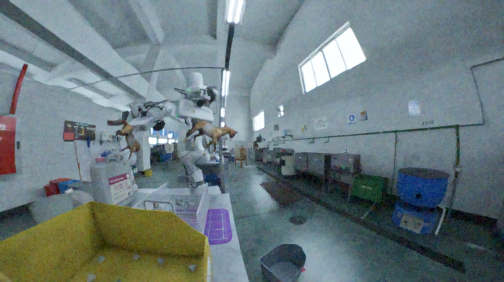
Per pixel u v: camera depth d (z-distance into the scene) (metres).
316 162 2.516
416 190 0.499
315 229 1.110
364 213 1.103
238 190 2.701
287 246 0.735
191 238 0.192
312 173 3.225
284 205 1.875
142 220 0.158
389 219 0.771
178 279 0.113
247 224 1.373
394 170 1.047
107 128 1.876
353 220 1.058
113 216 0.129
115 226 0.127
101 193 0.204
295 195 2.162
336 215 1.285
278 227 1.274
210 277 0.130
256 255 0.823
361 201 1.430
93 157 1.371
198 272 0.143
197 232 0.198
